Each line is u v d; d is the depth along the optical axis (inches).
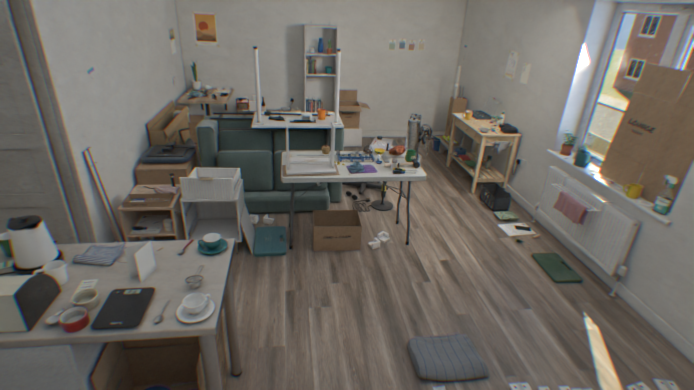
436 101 252.43
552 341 107.21
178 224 129.57
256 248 137.91
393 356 100.44
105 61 129.26
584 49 140.20
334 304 116.42
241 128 163.44
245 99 225.28
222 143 160.63
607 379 96.99
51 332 56.96
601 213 127.69
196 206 141.34
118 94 138.60
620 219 120.31
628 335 110.38
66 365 58.67
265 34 222.43
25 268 67.37
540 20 162.78
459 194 186.32
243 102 225.29
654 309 113.87
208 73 227.60
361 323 110.11
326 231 137.16
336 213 147.73
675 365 101.73
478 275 131.71
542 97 162.45
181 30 216.16
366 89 243.32
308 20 222.10
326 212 147.14
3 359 56.73
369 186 186.57
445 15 230.27
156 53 179.27
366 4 222.31
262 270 129.18
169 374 77.51
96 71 123.08
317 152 145.39
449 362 97.16
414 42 234.66
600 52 141.44
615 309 119.70
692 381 97.54
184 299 60.86
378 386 92.51
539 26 163.51
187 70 225.46
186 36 217.77
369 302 117.82
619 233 120.82
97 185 118.56
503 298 121.98
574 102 148.71
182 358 76.18
